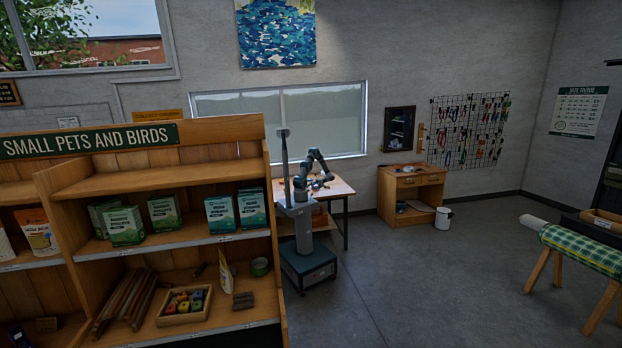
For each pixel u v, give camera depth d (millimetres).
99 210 1008
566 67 3279
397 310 2110
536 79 3521
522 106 3611
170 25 2696
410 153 3570
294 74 3044
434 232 3185
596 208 2964
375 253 2861
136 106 2898
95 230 1038
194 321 986
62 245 909
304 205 2235
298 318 2103
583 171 3217
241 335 1153
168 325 979
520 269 2465
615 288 1688
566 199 3429
